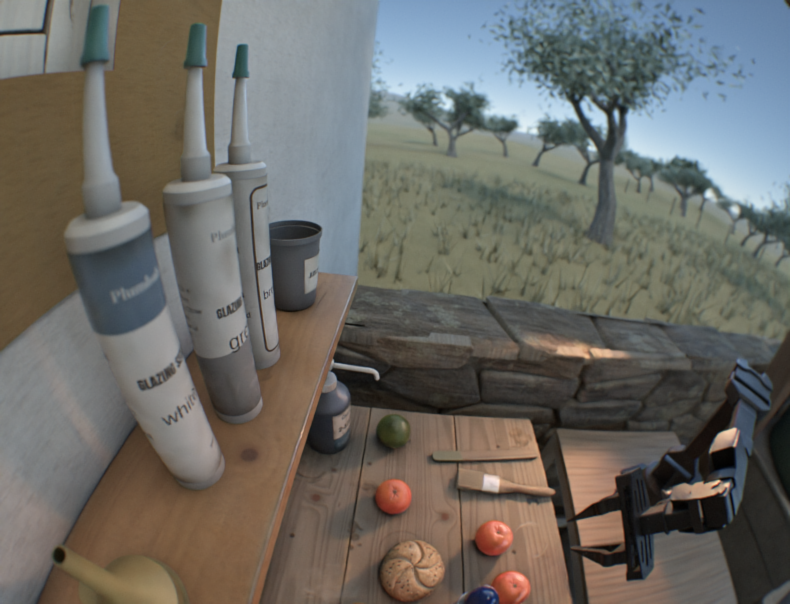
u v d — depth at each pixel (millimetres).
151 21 164
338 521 497
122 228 116
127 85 173
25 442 115
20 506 93
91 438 185
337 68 775
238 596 145
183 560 156
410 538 480
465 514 526
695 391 811
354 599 374
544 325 842
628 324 914
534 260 3880
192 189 172
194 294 205
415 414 741
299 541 452
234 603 140
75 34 117
